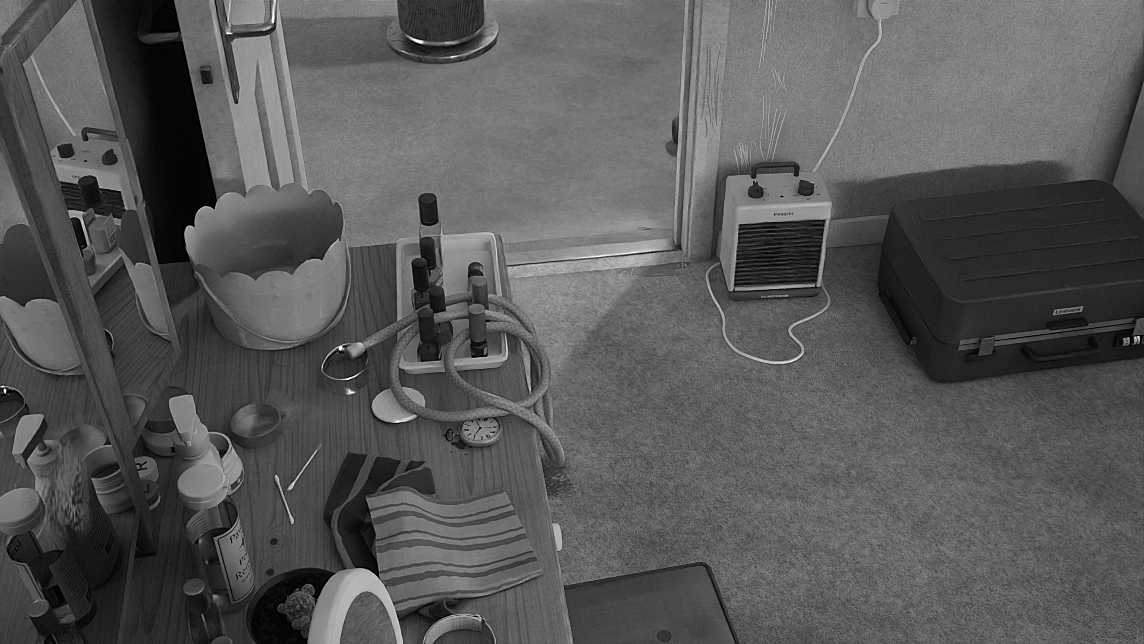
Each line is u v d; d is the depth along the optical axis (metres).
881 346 2.747
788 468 2.483
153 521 1.402
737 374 2.684
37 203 1.108
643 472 2.478
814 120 2.799
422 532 1.342
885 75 2.753
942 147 2.891
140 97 1.888
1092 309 2.578
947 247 2.638
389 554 1.323
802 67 2.713
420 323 1.546
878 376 2.676
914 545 2.339
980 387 2.650
